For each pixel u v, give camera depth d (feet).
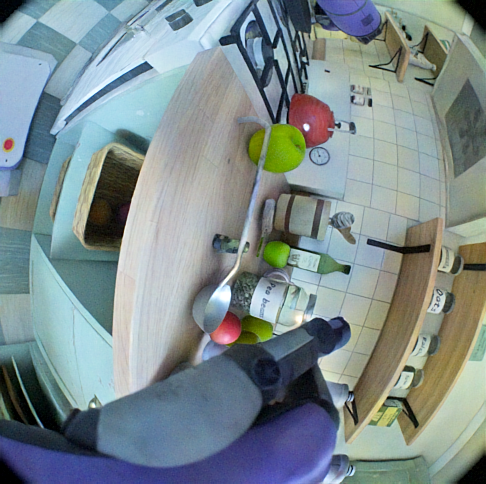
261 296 1.213
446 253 1.253
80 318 0.826
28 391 1.215
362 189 2.126
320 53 2.343
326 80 2.120
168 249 0.673
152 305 0.646
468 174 1.113
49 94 1.320
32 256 1.512
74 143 1.776
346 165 2.018
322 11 1.183
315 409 0.216
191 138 0.628
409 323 1.312
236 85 0.763
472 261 1.185
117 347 0.594
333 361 2.061
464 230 1.334
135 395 0.182
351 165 2.192
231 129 0.844
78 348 0.853
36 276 1.446
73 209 1.334
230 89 0.733
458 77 0.725
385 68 1.916
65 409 1.017
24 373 1.264
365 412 1.280
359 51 2.091
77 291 0.932
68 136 1.538
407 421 1.165
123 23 1.258
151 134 1.478
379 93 2.007
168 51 0.603
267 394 0.246
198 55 0.589
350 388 1.905
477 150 0.870
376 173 2.057
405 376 1.270
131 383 0.571
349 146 2.208
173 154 0.577
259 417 0.202
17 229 1.539
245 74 0.962
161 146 0.576
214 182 0.840
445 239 1.631
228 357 0.280
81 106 1.137
